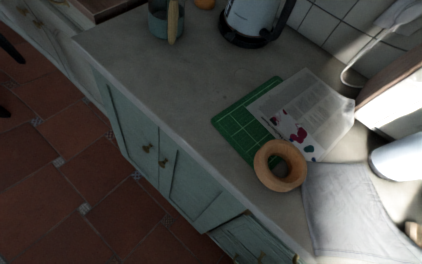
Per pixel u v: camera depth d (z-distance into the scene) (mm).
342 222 472
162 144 685
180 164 709
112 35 619
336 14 679
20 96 1451
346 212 485
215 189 636
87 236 1145
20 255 1085
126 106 714
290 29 785
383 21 624
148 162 954
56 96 1495
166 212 1271
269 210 461
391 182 549
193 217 1054
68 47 1065
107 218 1201
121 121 866
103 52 584
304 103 619
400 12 593
